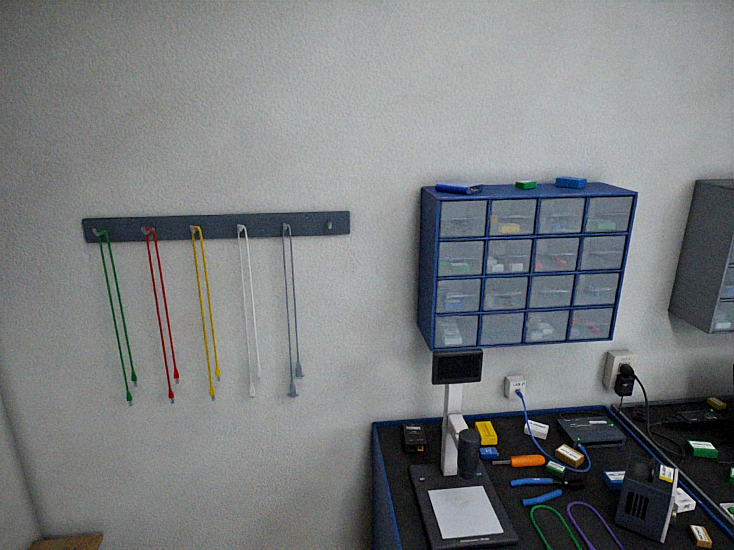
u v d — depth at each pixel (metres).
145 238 1.219
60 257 1.221
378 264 1.324
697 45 1.232
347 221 1.264
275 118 1.173
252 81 1.141
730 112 1.299
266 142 1.189
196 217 1.216
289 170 1.216
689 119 1.292
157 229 1.215
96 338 1.301
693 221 1.363
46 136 1.129
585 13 1.177
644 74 1.240
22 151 1.133
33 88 1.094
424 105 1.203
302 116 1.179
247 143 1.184
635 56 1.223
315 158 1.214
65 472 1.422
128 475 1.449
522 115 1.238
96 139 1.143
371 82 1.172
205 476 1.482
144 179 1.184
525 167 1.283
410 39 1.151
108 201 1.191
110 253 1.187
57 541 1.435
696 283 1.362
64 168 1.155
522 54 1.191
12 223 1.182
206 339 1.290
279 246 1.276
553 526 1.128
